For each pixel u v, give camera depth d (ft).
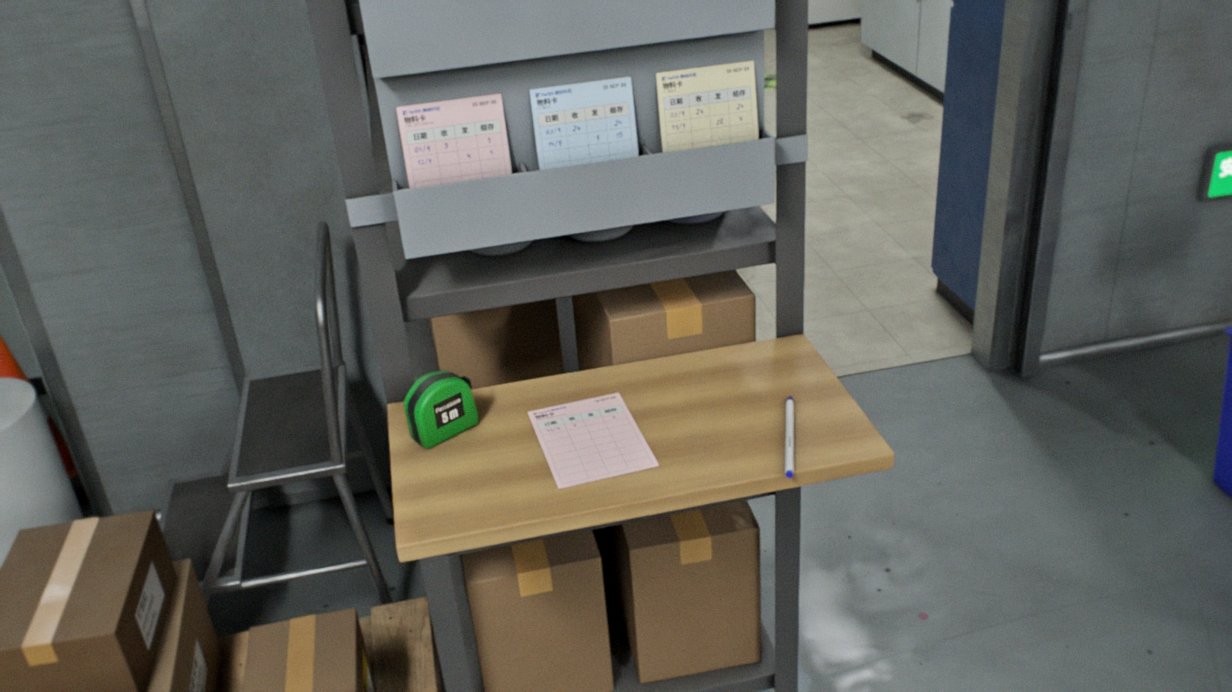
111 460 9.145
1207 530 8.462
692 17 3.592
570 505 3.556
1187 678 7.238
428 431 3.844
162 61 7.595
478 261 4.267
